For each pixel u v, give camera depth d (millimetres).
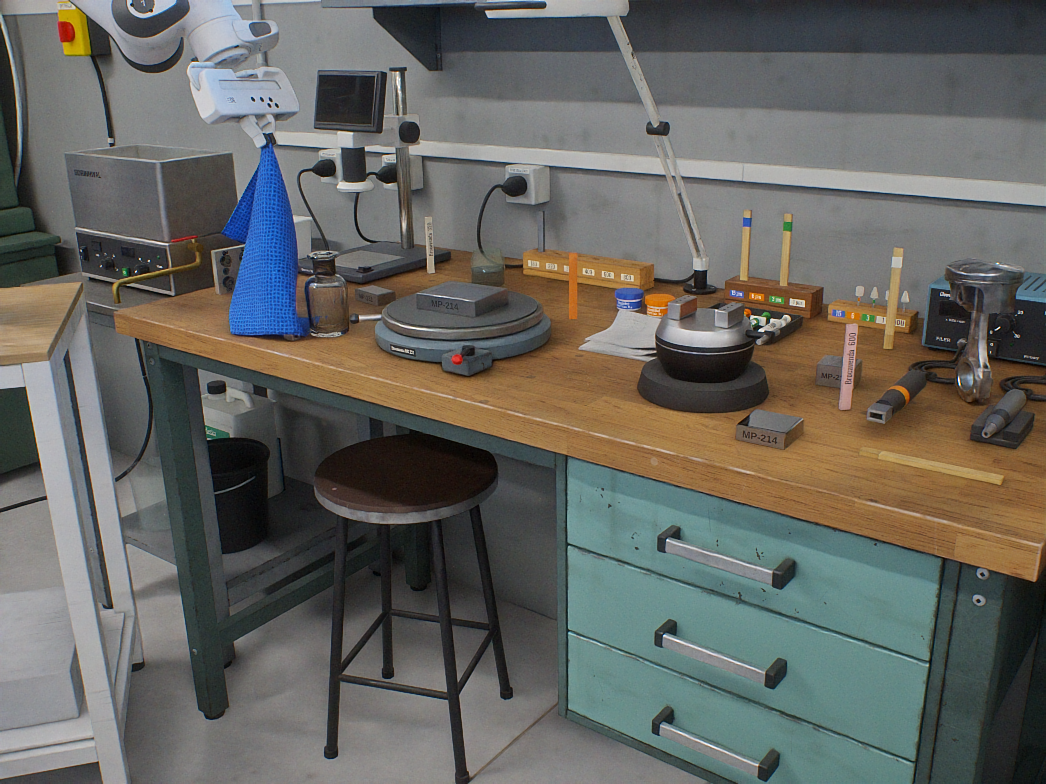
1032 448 1172
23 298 1883
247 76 1593
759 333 1296
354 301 1845
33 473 3265
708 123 1832
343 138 1981
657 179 1924
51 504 1649
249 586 2263
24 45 3070
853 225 1727
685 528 1236
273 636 2372
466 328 1494
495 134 2119
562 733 2032
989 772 1858
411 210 2146
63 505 1655
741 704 1260
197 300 1872
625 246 2008
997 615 1034
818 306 1705
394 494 1768
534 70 2019
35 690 1821
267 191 1613
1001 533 982
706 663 1275
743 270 1758
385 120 2062
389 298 1822
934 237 1654
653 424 1262
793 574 1158
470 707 2114
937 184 1611
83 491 2386
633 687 1359
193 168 2050
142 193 2038
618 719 1392
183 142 2742
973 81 1555
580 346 1552
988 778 1862
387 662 2194
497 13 1334
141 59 1616
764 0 1710
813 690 1192
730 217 1858
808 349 1535
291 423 2803
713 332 1288
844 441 1202
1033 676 1666
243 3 2456
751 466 1140
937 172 1623
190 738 2035
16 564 2710
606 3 1312
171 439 1871
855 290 1757
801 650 1186
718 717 1288
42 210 3271
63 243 3251
